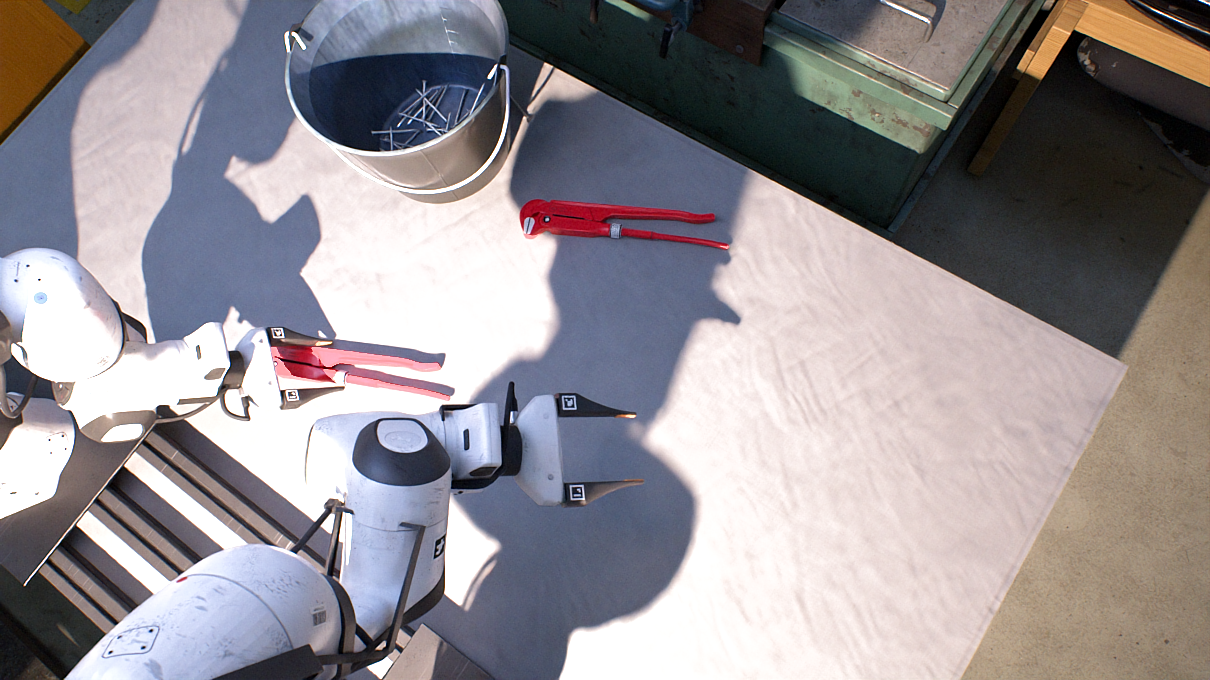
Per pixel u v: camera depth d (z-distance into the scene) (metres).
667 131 1.346
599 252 1.293
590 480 1.183
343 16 1.243
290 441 1.256
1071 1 1.733
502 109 1.232
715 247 1.272
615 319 1.255
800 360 1.201
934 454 1.137
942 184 2.238
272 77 1.476
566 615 1.129
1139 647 1.838
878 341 1.196
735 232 1.276
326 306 1.320
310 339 1.261
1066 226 2.160
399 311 1.302
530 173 1.352
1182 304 2.061
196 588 0.508
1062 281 2.116
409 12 1.284
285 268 1.351
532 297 1.282
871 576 1.098
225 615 0.494
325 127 1.202
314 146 1.419
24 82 2.007
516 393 1.237
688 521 1.148
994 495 1.111
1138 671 1.824
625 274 1.276
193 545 1.223
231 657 0.479
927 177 1.776
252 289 1.346
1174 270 2.090
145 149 1.460
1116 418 1.996
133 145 1.466
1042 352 1.163
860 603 1.089
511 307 1.281
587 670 1.104
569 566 1.149
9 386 1.291
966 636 1.062
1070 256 2.134
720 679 1.081
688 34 1.584
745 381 1.201
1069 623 1.870
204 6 1.547
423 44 1.340
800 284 1.237
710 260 1.266
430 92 1.418
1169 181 2.164
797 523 1.130
